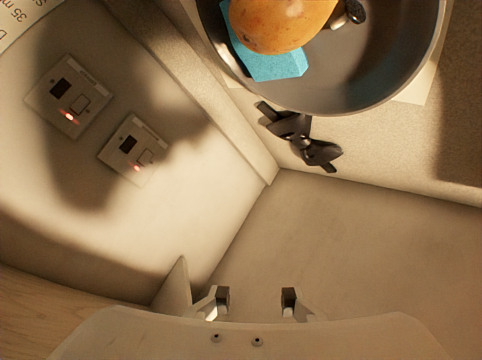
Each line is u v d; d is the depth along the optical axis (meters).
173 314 0.289
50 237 0.204
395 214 0.284
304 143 0.321
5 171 0.155
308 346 0.075
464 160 0.168
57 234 0.210
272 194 0.471
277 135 0.336
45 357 0.110
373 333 0.075
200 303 0.118
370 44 0.140
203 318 0.105
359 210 0.328
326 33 0.155
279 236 0.395
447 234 0.216
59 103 0.181
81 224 0.233
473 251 0.181
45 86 0.164
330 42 0.161
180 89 0.299
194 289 0.406
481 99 0.110
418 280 0.213
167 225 0.334
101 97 0.215
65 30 0.164
